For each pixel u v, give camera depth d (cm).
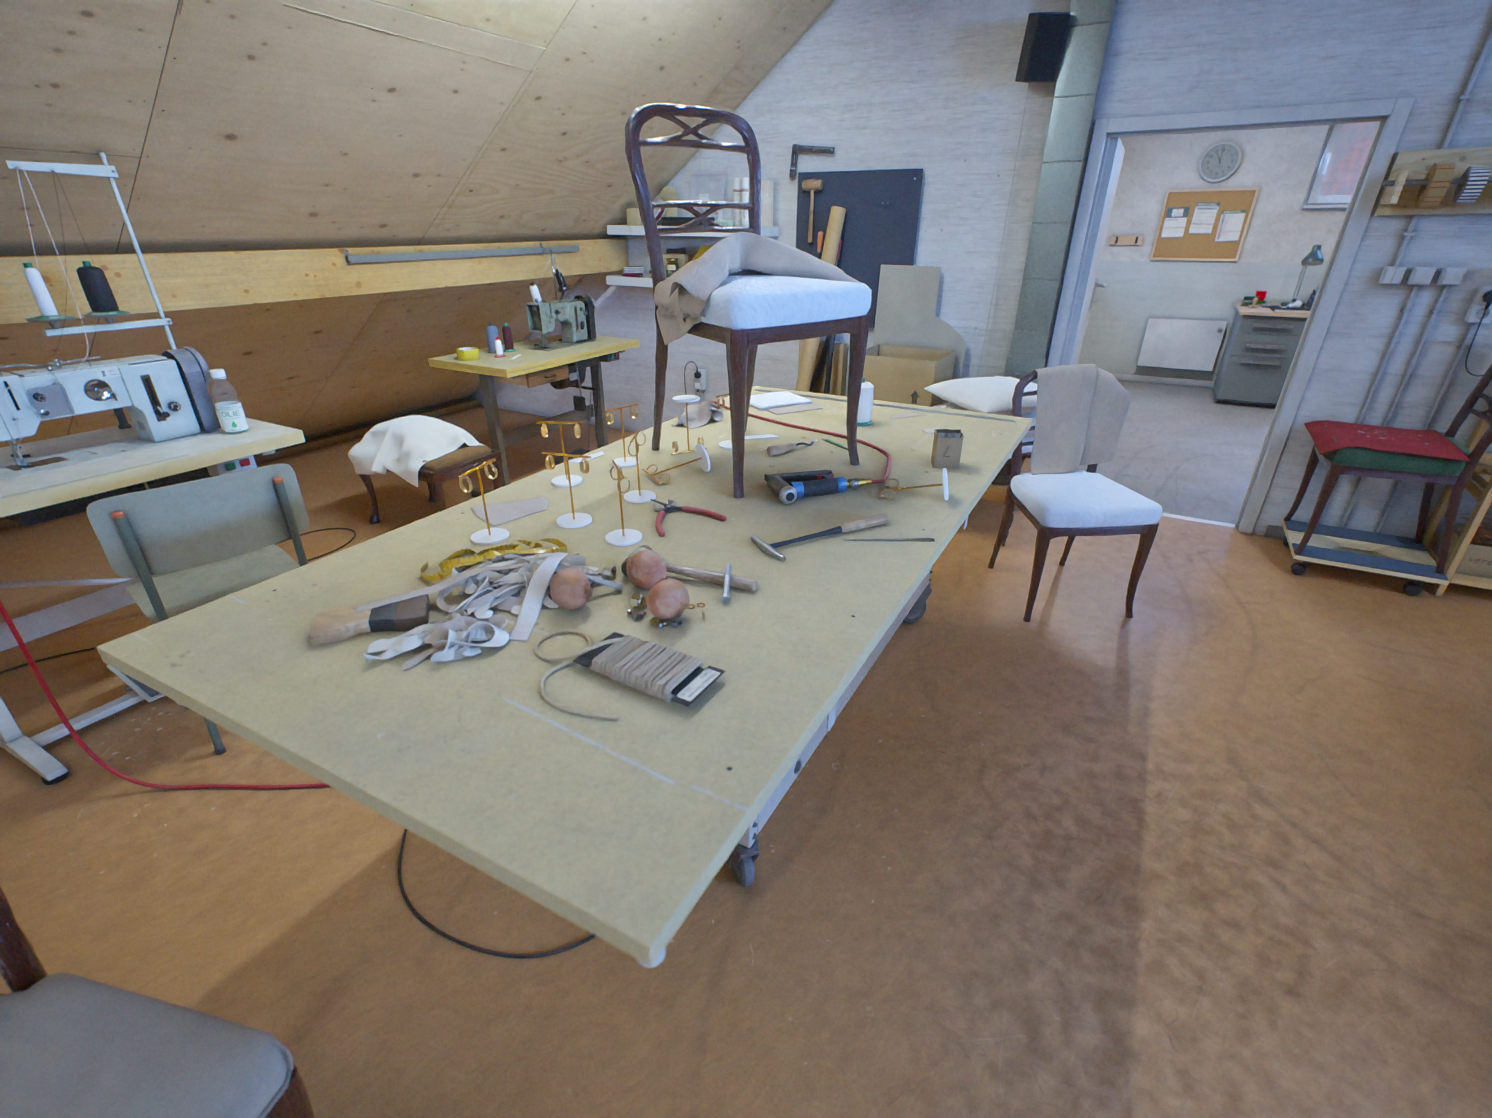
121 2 179.0
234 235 271.7
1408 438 292.8
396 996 146.4
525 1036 139.3
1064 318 358.6
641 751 93.5
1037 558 268.5
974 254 368.1
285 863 176.1
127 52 190.4
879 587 134.7
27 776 203.9
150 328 294.5
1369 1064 136.4
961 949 155.5
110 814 190.9
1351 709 231.6
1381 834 185.6
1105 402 287.1
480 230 363.7
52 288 232.5
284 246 292.8
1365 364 312.0
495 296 443.9
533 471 442.2
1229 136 583.1
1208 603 293.5
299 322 349.8
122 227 241.1
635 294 477.4
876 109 364.3
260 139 238.0
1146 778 202.7
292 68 220.6
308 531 357.9
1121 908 165.0
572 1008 144.0
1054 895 167.9
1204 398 616.3
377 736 96.3
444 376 519.5
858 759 208.9
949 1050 137.1
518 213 369.2
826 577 138.4
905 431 231.8
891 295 390.4
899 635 270.5
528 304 379.6
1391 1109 129.8
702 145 187.7
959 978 149.7
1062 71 315.5
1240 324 568.8
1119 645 264.8
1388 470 286.5
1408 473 284.4
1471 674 249.6
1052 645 264.6
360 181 282.2
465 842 80.1
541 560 138.5
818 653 114.4
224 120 224.3
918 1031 140.1
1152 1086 132.1
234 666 111.2
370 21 220.6
